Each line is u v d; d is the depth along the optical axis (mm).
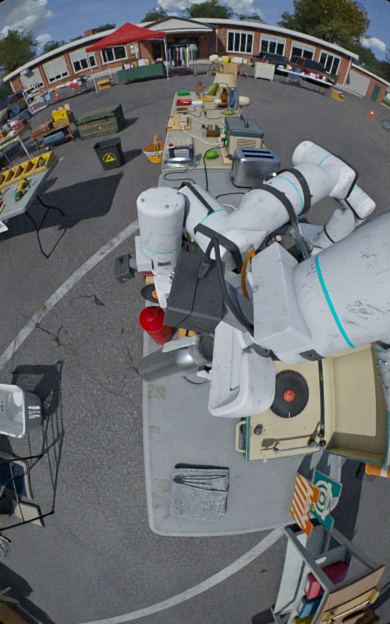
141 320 599
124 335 1545
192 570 842
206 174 1108
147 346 766
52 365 1462
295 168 383
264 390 216
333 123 3385
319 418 570
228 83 1342
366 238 121
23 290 1721
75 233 1940
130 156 2458
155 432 656
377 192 2257
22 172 1350
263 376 223
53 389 1393
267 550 896
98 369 1455
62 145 2937
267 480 579
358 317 129
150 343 769
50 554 780
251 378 211
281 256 179
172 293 172
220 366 263
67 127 2559
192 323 182
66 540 889
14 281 1768
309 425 564
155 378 415
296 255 672
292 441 550
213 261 200
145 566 849
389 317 114
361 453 406
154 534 991
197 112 1581
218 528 512
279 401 587
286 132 2807
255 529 501
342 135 3073
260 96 3878
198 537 983
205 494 545
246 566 839
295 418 576
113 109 2465
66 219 2034
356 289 126
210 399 252
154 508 548
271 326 158
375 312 119
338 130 3189
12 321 1605
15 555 655
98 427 1302
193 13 17170
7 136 2186
